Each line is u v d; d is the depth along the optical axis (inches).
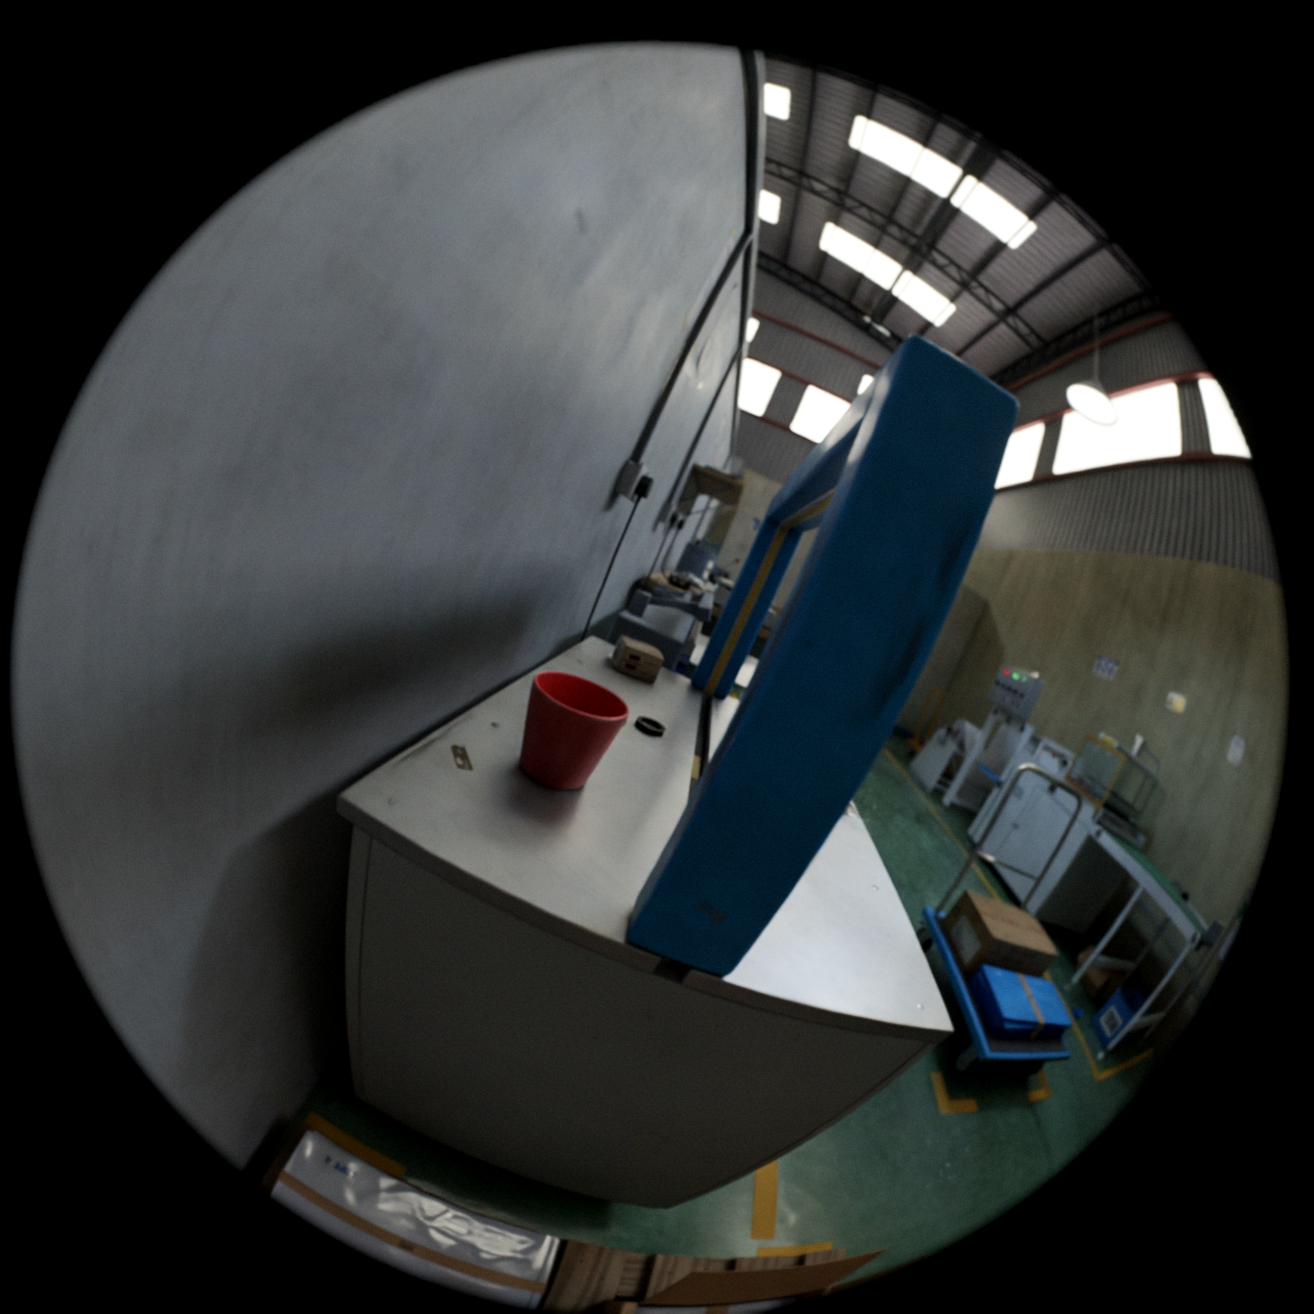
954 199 148.20
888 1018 13.80
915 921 81.45
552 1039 15.49
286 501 10.35
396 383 12.09
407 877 14.44
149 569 6.55
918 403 9.66
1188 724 86.00
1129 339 115.67
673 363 39.80
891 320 354.19
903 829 127.53
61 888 3.25
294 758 15.07
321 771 17.19
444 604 22.63
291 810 15.68
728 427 110.78
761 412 409.64
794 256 346.29
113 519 4.87
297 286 6.41
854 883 22.80
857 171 179.90
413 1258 7.39
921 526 10.35
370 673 18.55
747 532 266.33
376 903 15.00
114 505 4.74
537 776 20.44
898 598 10.81
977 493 9.94
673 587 77.86
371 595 16.47
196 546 7.84
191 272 2.96
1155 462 114.26
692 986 13.98
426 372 13.09
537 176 10.35
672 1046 14.83
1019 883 104.29
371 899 15.00
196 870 10.35
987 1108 36.02
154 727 7.94
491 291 13.30
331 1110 20.56
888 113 88.40
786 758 11.98
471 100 4.68
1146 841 90.84
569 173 11.46
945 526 10.26
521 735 23.81
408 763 17.61
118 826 6.64
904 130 101.24
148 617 6.96
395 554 16.86
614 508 45.94
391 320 10.18
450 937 14.81
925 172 138.03
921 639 10.93
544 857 16.29
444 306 11.78
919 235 209.84
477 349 14.82
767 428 412.49
